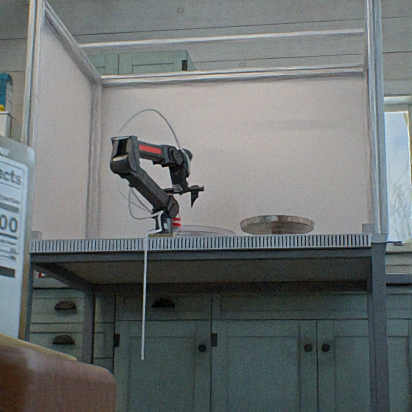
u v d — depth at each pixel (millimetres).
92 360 3753
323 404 3665
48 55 3444
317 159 3837
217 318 3816
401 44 4616
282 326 3766
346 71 3869
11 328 956
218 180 3883
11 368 685
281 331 3762
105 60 4497
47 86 3423
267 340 3769
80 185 3819
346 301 3757
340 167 3813
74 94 3766
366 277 3562
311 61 4670
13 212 978
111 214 3922
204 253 2956
